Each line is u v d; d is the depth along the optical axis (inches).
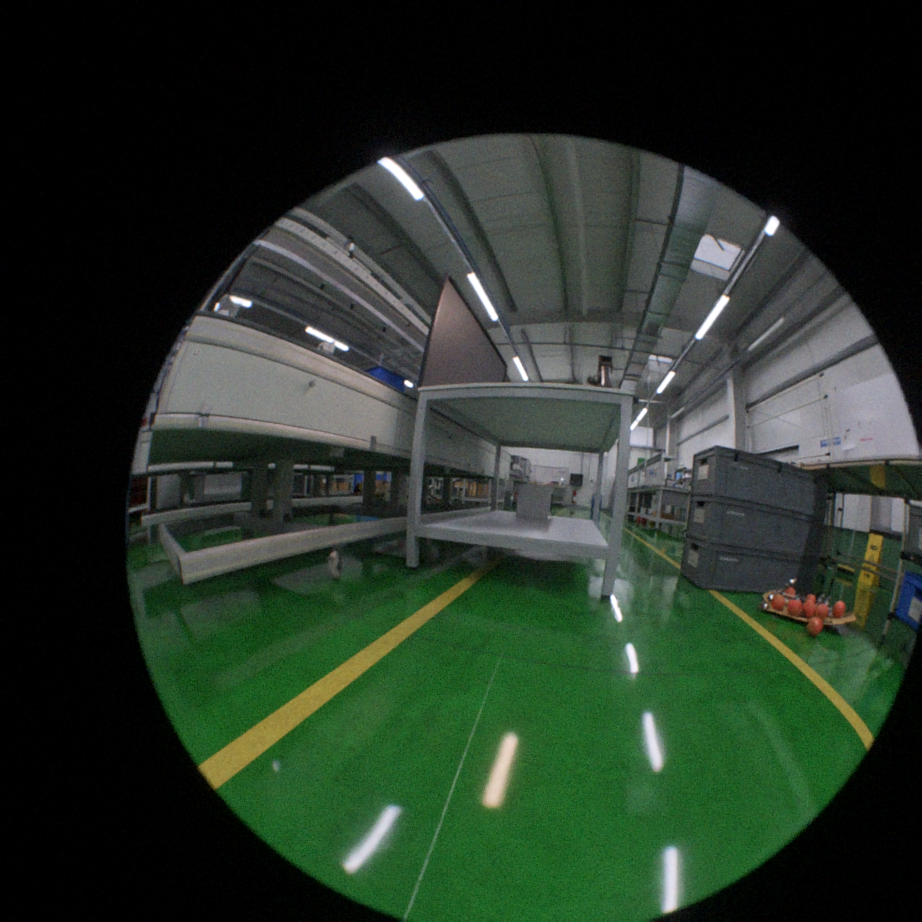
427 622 33.78
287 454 38.68
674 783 12.01
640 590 54.70
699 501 68.42
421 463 52.03
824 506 46.49
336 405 33.88
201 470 62.90
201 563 16.75
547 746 16.48
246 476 193.30
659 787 11.95
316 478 130.69
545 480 525.54
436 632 31.62
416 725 16.83
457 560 66.17
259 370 18.64
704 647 30.90
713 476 54.72
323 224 19.86
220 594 24.91
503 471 133.21
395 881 4.27
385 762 12.69
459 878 5.68
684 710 19.59
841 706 11.80
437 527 52.00
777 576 52.35
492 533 50.30
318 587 37.81
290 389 24.61
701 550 59.13
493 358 86.67
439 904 3.44
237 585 29.69
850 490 53.55
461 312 57.35
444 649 28.22
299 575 40.83
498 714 19.55
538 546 49.20
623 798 11.55
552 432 81.40
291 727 12.14
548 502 89.29
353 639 26.39
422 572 53.92
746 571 54.29
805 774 7.27
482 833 9.03
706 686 22.68
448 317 52.33
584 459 509.81
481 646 29.91
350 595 37.55
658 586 58.14
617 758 15.12
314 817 6.25
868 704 8.35
